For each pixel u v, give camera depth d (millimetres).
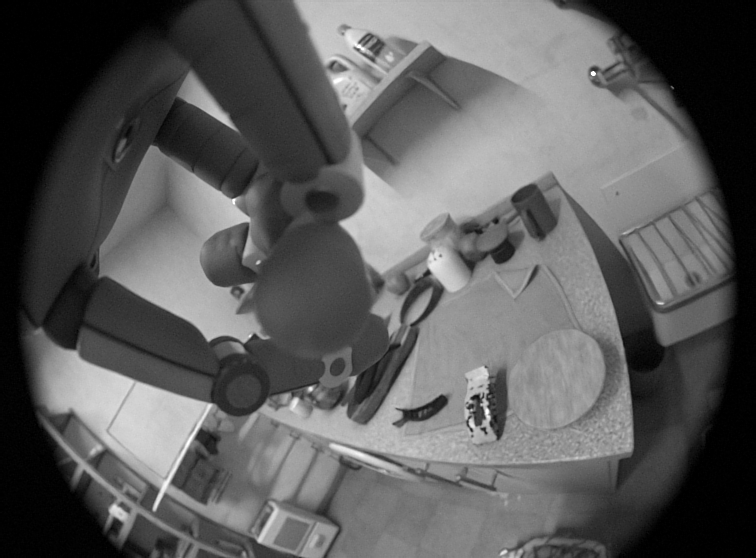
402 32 405
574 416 165
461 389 394
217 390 50
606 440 153
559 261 391
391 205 859
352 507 1334
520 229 568
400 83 425
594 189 495
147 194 1135
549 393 205
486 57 388
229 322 1593
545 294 376
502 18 280
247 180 63
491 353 397
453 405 382
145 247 1273
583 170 479
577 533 400
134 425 892
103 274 992
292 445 1557
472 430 291
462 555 649
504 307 446
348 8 369
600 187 479
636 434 482
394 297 921
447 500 972
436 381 457
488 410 284
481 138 572
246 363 56
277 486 1350
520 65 364
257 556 964
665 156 271
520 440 246
